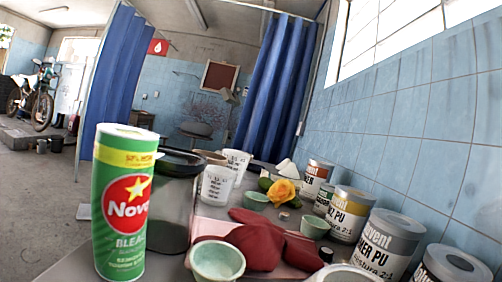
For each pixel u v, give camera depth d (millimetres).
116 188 159
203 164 270
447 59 320
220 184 473
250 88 1803
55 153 2291
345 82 965
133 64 2501
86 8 2591
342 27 1270
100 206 158
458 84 288
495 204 164
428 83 391
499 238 135
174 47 3492
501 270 107
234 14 2609
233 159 642
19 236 722
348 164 758
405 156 446
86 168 2293
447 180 293
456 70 293
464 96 271
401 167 453
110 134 152
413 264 306
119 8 1796
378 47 829
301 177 1161
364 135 687
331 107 1102
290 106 1802
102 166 154
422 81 415
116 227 164
